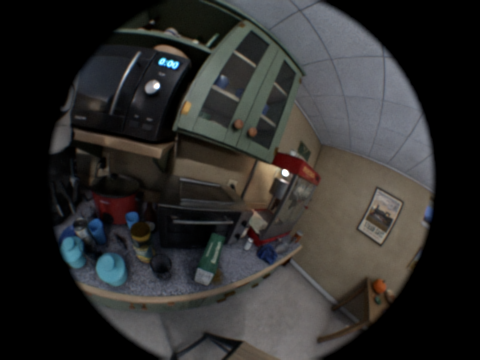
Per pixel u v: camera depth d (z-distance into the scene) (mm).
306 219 1528
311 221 1446
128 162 426
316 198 1466
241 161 846
